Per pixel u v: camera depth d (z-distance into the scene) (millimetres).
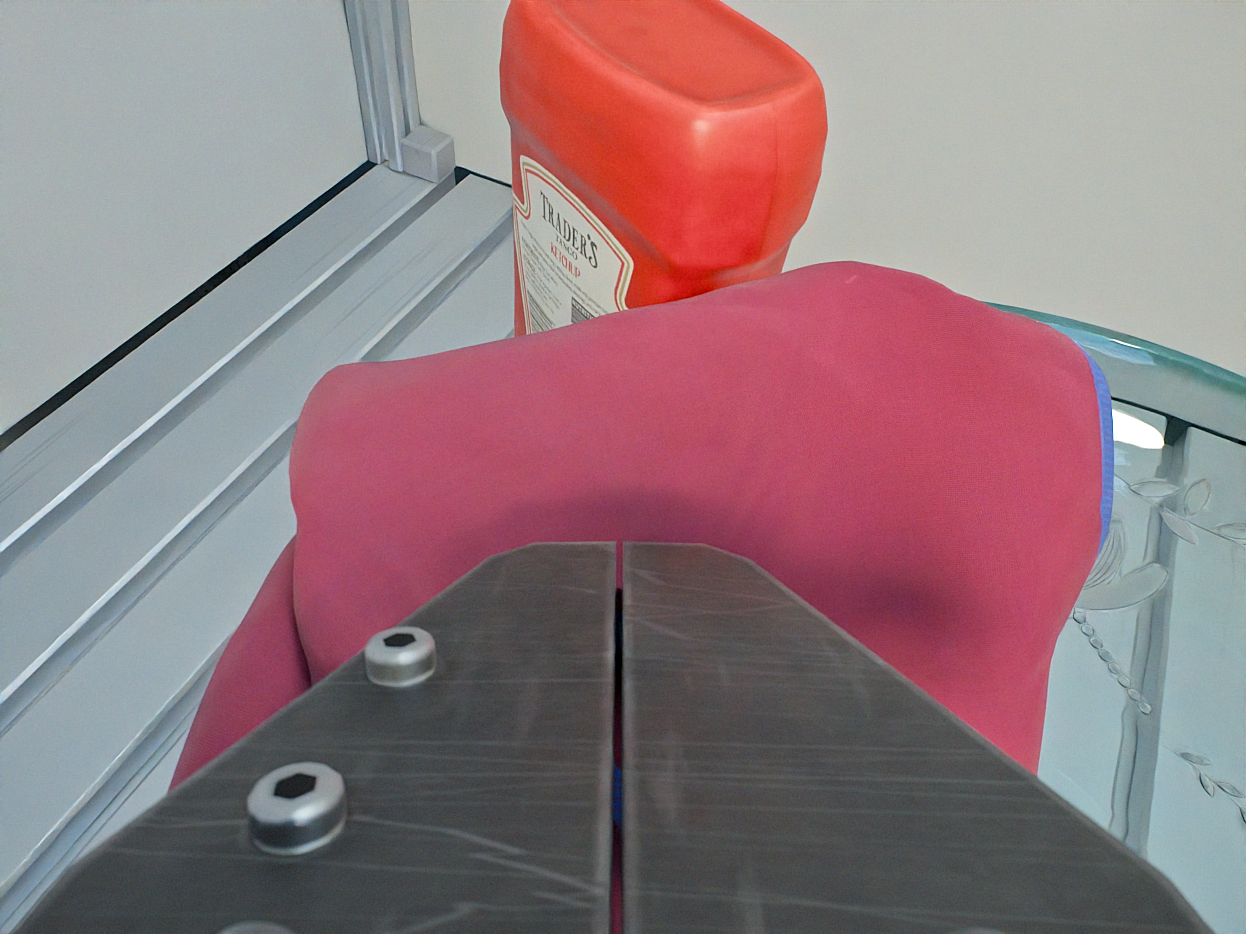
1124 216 320
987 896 54
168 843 58
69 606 275
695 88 177
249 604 280
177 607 277
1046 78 301
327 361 352
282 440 330
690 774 65
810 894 54
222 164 359
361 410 149
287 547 140
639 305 207
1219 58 276
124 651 267
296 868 56
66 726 251
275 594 131
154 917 52
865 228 369
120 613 286
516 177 234
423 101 428
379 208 419
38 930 51
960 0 297
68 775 242
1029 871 56
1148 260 326
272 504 305
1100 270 337
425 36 402
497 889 54
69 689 258
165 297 359
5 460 309
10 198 285
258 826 57
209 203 361
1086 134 307
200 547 292
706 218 181
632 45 187
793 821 60
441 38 399
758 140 174
